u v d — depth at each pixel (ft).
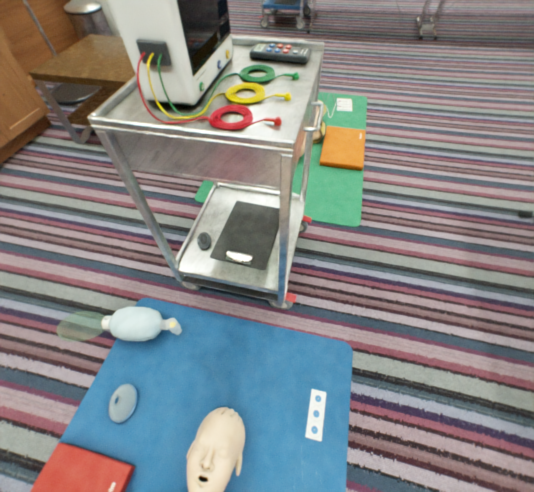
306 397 3.260
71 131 6.119
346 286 4.131
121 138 2.127
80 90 7.662
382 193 5.271
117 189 5.457
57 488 2.740
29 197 5.358
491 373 3.404
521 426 3.094
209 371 3.445
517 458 2.935
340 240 4.633
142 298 4.045
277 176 2.071
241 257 3.624
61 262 4.461
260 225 3.978
